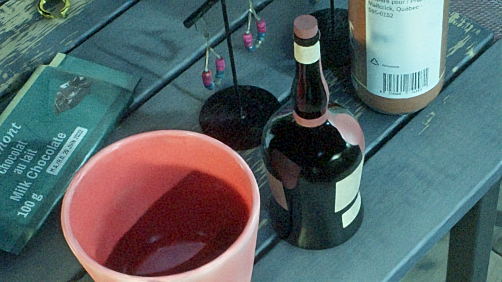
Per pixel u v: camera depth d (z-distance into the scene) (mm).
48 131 757
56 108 768
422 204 733
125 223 675
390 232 721
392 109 760
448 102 782
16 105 771
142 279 587
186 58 810
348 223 706
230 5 839
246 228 605
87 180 632
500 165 751
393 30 699
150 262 701
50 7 842
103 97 773
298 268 707
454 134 766
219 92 786
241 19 834
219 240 701
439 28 714
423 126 770
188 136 642
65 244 721
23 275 708
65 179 735
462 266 951
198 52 815
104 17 836
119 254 680
